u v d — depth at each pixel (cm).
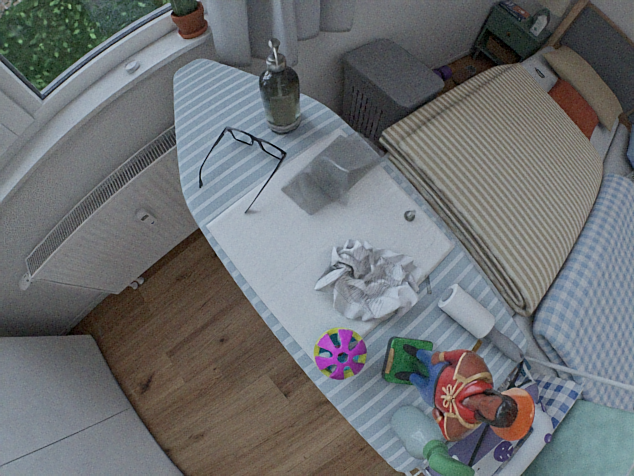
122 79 55.7
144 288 131.3
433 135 86.6
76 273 81.7
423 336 45.7
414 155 84.0
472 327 42.3
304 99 58.2
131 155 78.6
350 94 118.0
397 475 108.6
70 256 73.8
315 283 47.7
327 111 57.4
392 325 46.2
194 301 130.8
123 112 63.9
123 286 115.0
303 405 119.1
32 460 43.6
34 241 67.7
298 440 114.0
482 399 20.4
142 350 122.6
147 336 124.8
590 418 42.4
